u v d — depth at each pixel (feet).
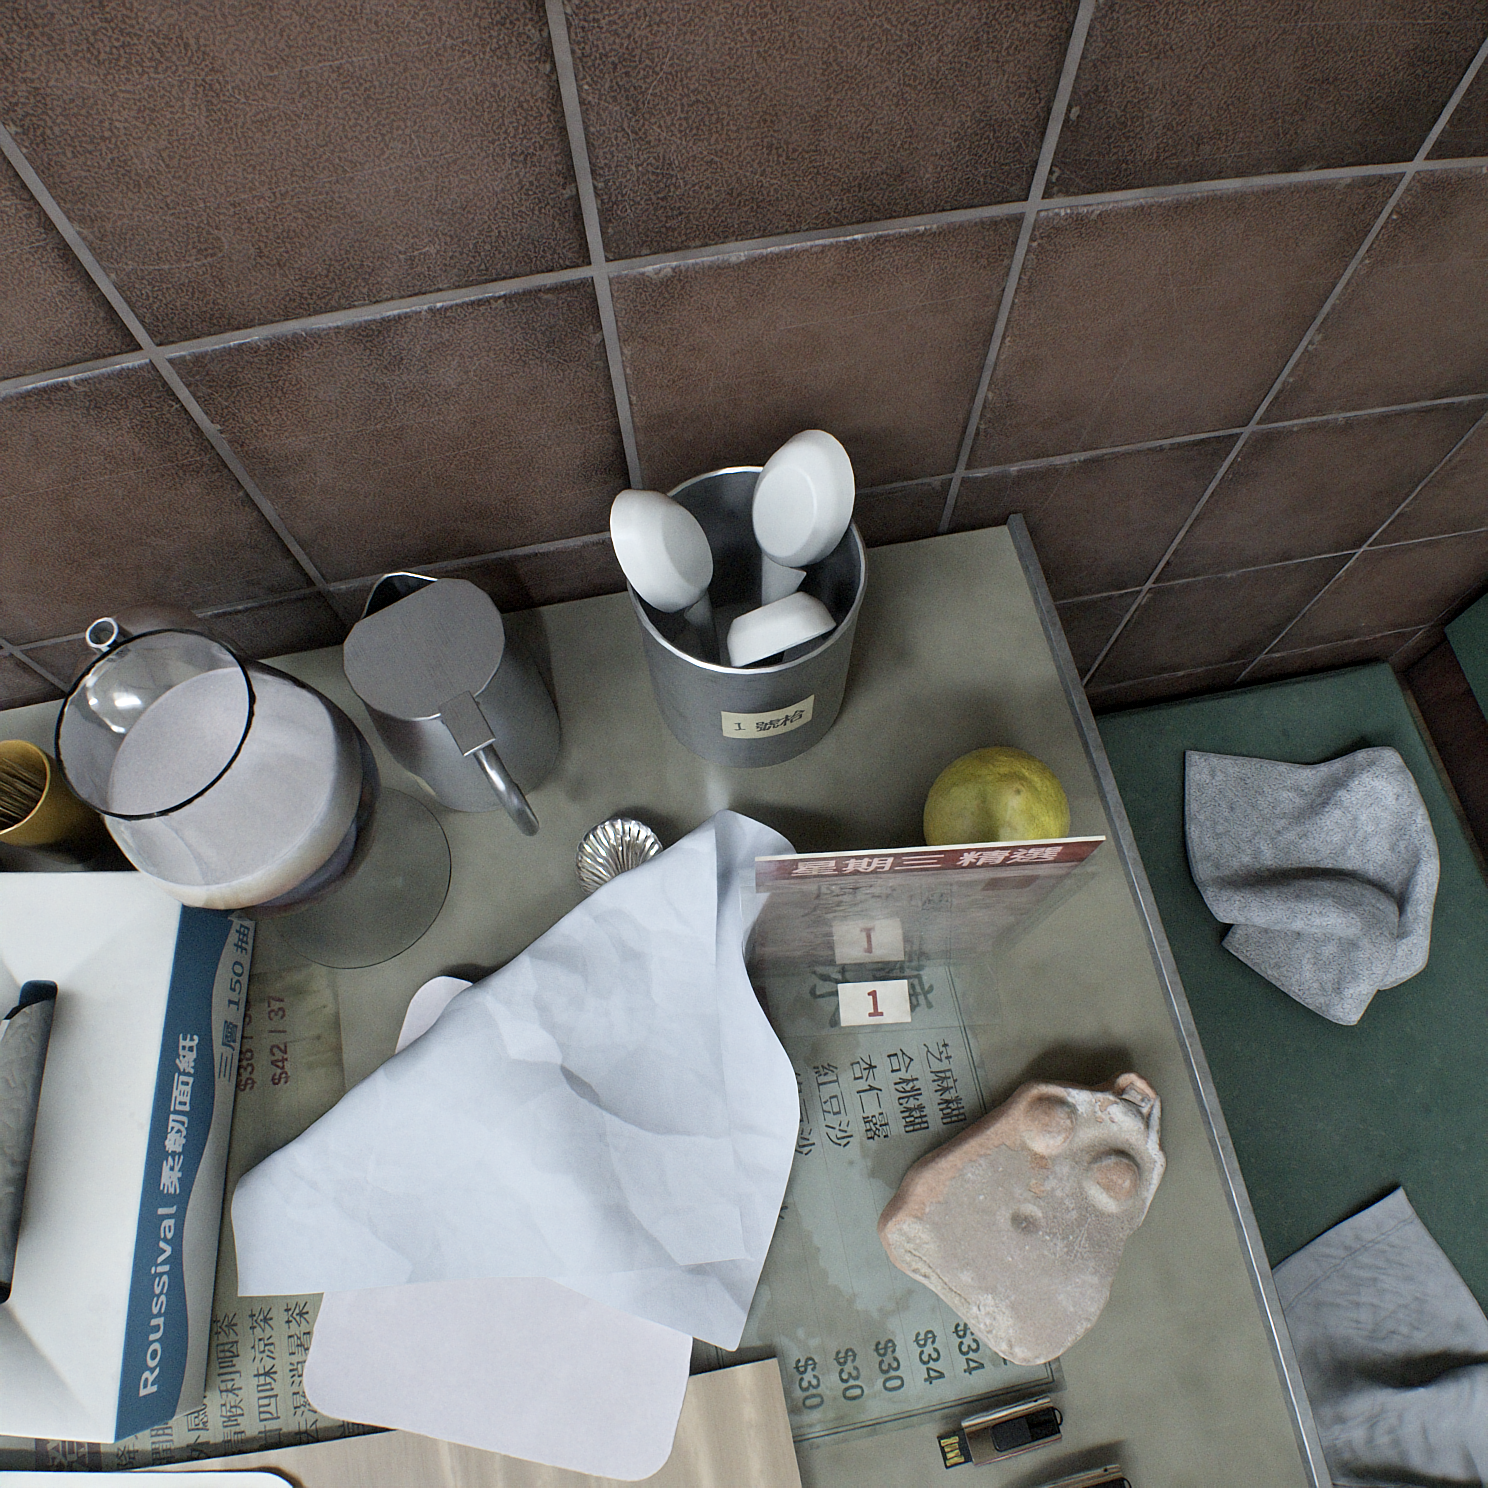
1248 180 1.179
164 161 0.904
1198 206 1.195
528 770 1.520
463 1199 1.358
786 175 1.062
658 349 1.261
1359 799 2.478
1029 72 0.996
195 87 0.848
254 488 1.351
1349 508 1.976
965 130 1.048
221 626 1.615
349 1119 1.366
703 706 1.406
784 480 1.302
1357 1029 2.394
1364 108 1.093
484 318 1.162
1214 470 1.759
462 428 1.321
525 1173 1.334
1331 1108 2.332
